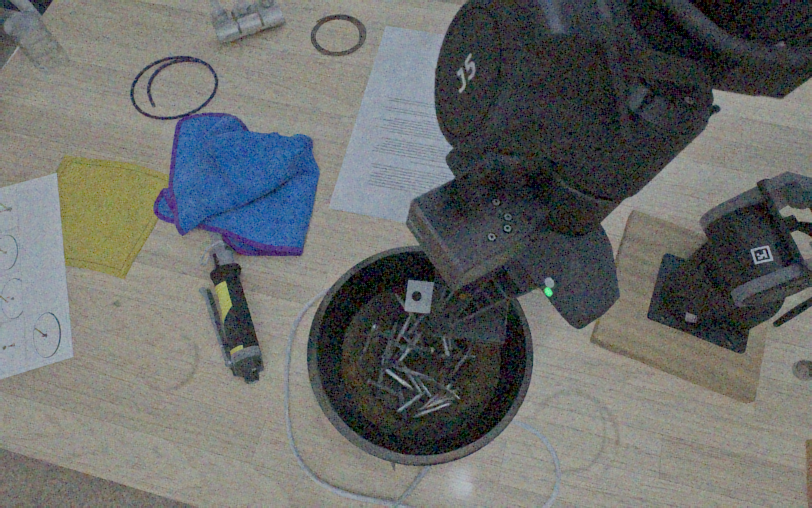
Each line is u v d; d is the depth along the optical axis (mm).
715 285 504
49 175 676
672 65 194
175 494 528
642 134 228
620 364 579
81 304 608
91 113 716
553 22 172
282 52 758
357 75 740
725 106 718
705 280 509
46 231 644
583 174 252
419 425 523
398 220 649
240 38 769
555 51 177
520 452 543
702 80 205
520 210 260
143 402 564
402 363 559
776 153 687
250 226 635
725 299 505
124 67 748
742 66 182
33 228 646
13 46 904
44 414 560
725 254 473
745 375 556
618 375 574
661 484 530
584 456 541
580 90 198
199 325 598
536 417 557
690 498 525
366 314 559
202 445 547
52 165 683
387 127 704
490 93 198
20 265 626
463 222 250
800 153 687
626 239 620
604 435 549
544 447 545
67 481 1237
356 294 541
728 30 182
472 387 538
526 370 487
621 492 528
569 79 191
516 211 255
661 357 564
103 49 762
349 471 537
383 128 704
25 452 545
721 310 528
